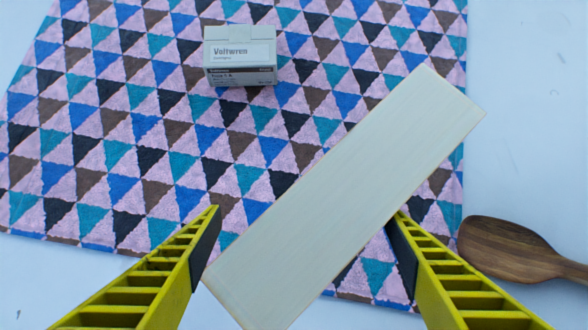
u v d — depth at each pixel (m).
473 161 0.391
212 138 0.387
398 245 0.142
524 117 0.411
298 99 0.407
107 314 0.095
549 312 0.340
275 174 0.375
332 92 0.411
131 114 0.395
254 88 0.410
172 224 0.355
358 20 0.448
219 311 0.332
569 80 0.430
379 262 0.347
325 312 0.335
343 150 0.157
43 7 0.447
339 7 0.454
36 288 0.335
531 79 0.429
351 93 0.411
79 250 0.348
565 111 0.416
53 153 0.377
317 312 0.334
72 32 0.430
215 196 0.365
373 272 0.344
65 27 0.432
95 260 0.345
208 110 0.399
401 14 0.453
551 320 0.337
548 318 0.338
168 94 0.404
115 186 0.366
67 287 0.336
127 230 0.351
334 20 0.447
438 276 0.110
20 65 0.412
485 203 0.375
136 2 0.448
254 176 0.374
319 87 0.413
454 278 0.109
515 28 0.455
